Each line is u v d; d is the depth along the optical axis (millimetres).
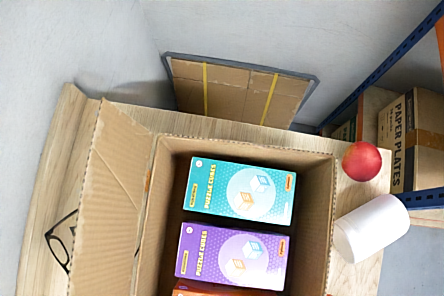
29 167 419
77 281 218
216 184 386
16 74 353
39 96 417
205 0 688
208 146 383
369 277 457
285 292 452
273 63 934
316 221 385
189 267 361
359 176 452
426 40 626
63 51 455
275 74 961
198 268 360
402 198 580
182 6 725
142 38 813
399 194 596
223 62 912
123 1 635
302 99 1163
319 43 772
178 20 790
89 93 580
